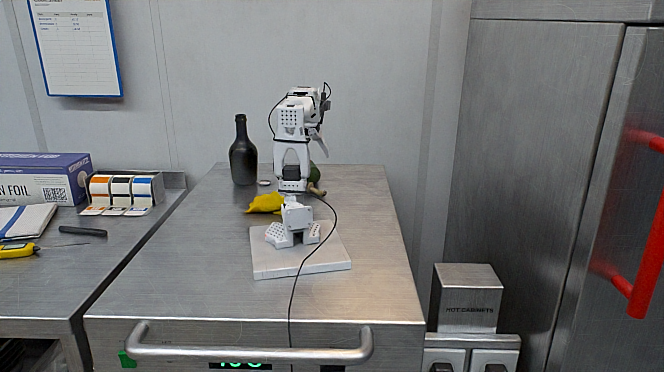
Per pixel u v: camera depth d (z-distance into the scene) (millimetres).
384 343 655
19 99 1329
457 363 786
